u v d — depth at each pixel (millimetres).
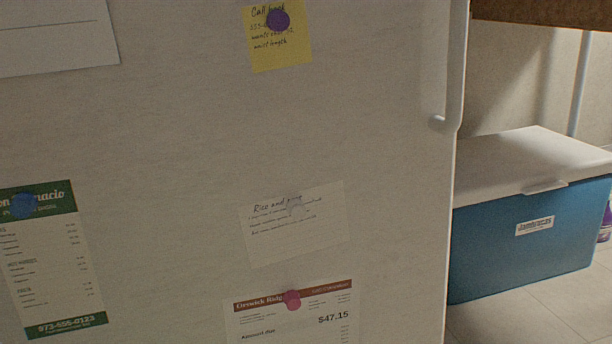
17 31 449
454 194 1157
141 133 525
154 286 604
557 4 1068
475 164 1304
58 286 565
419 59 593
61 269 558
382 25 561
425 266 733
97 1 460
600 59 1658
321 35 544
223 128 551
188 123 537
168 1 482
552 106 1674
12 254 534
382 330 758
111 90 499
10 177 502
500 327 1226
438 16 578
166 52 501
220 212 592
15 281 547
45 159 505
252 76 538
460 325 1244
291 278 664
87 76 487
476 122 1601
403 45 579
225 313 653
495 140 1469
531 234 1294
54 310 575
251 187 591
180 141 542
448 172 675
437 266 740
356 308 723
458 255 1241
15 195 508
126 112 512
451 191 694
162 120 527
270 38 528
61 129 499
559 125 1718
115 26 477
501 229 1250
